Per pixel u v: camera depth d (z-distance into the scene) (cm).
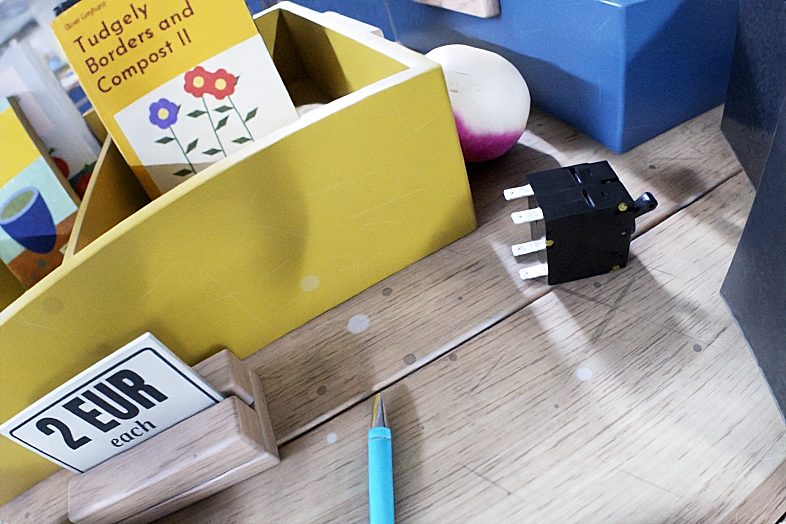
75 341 18.3
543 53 30.0
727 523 14.2
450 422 19.9
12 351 16.4
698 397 17.8
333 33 28.9
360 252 24.1
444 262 26.3
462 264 25.9
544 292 23.6
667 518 15.0
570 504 16.4
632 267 23.0
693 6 22.8
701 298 20.8
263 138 18.3
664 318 20.7
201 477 18.3
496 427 19.3
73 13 20.6
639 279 22.5
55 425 15.5
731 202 24.4
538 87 33.3
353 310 25.5
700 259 22.3
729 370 18.1
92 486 17.2
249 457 18.8
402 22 49.0
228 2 25.2
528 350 21.4
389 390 21.7
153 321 20.2
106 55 23.2
